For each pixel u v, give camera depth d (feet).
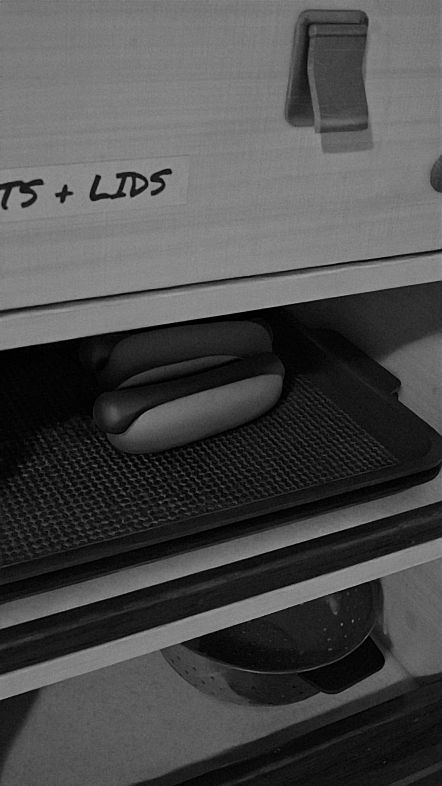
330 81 1.344
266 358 2.366
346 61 1.351
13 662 1.672
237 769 2.259
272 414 2.422
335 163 1.468
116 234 1.346
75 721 2.585
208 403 2.188
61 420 2.320
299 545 1.943
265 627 2.954
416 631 2.774
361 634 2.703
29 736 2.528
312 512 2.057
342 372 2.555
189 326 2.392
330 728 2.390
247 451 2.266
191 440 2.211
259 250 1.481
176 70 1.265
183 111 1.300
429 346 2.503
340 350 2.629
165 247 1.396
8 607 1.830
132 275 1.393
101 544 1.835
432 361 2.503
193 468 2.186
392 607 2.863
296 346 2.721
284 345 2.750
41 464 2.147
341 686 2.396
